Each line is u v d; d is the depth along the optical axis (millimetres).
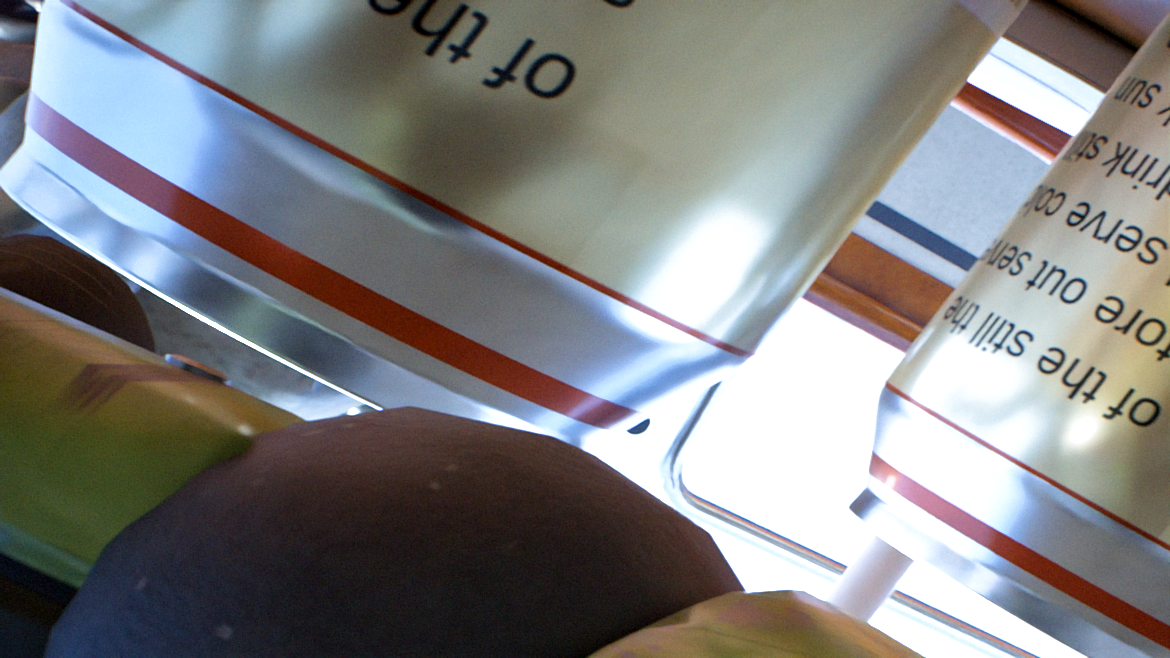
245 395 94
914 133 246
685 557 87
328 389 542
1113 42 779
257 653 82
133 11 229
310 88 222
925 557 367
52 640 85
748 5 224
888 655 84
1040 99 886
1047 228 366
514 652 82
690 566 87
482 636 82
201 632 83
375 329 231
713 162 230
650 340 237
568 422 245
